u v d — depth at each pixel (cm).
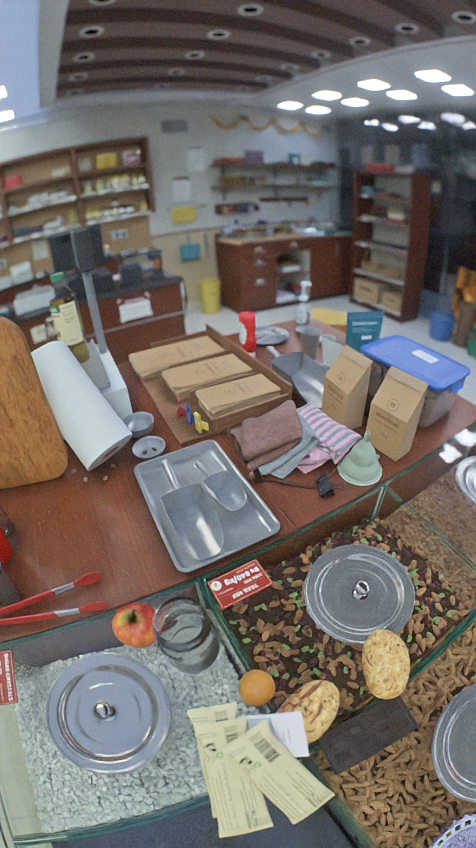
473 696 32.0
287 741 29.6
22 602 48.9
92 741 33.2
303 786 25.3
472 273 308.4
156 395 104.2
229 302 441.7
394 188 349.4
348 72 204.7
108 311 226.1
